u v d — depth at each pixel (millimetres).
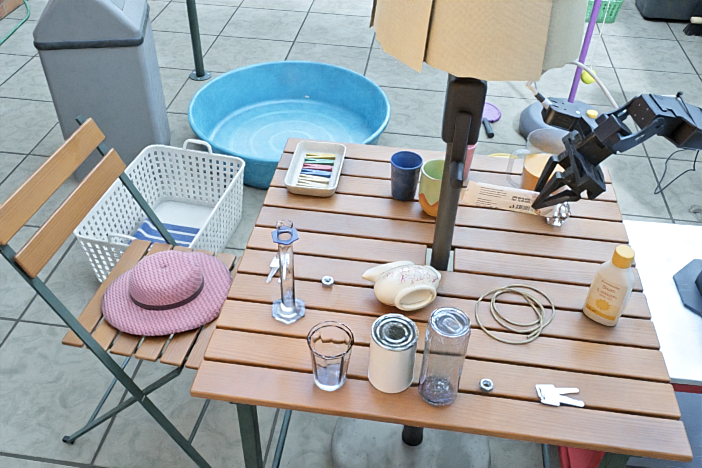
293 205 1454
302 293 1246
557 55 919
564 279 1293
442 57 904
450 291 1260
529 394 1080
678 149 3031
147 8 2567
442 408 1056
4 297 2217
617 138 928
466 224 1418
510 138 3072
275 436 1834
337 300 1234
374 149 1637
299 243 1357
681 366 1222
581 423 1040
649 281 1396
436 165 1423
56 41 2314
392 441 1749
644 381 1107
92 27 2302
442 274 1295
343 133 3057
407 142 3024
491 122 3179
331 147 1603
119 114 2531
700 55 3821
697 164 2940
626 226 1537
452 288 1266
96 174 1535
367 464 1704
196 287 1552
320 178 1512
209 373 1098
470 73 903
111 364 1484
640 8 4262
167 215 2567
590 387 1094
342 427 1791
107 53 2370
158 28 3938
